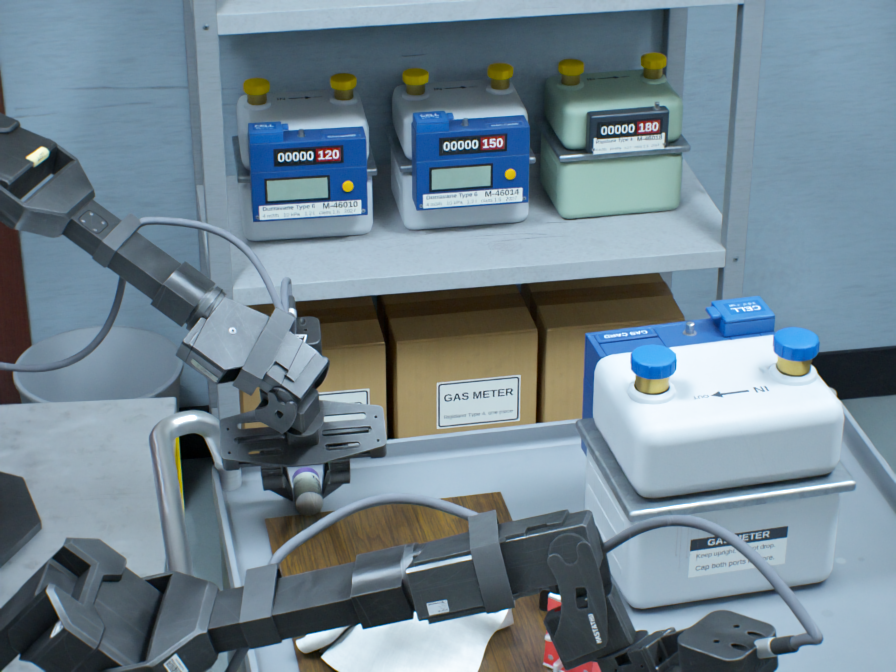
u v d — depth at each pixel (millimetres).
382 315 3251
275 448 1826
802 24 3318
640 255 3001
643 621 1763
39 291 3314
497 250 3016
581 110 3020
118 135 3208
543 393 3226
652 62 3075
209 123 2779
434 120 2940
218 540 3287
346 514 1332
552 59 3272
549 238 3051
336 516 1330
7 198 1690
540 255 3001
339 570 1290
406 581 1251
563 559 1232
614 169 3072
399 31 3205
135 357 3331
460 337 3138
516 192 3014
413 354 3135
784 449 1723
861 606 1782
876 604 1785
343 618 1266
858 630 1752
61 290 3320
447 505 1304
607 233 3066
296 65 3203
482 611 1225
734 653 1166
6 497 1998
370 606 1257
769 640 1164
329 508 1919
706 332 1845
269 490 1946
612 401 1751
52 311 3336
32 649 1274
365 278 2938
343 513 1331
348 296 2947
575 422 2015
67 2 3091
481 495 1935
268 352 1721
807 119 3403
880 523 1896
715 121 3376
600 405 1786
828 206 3491
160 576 1340
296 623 1270
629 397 1732
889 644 1735
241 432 1834
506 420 3225
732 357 1788
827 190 3476
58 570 1305
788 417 1712
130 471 2056
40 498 2012
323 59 3206
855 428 2005
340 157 2936
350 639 1697
